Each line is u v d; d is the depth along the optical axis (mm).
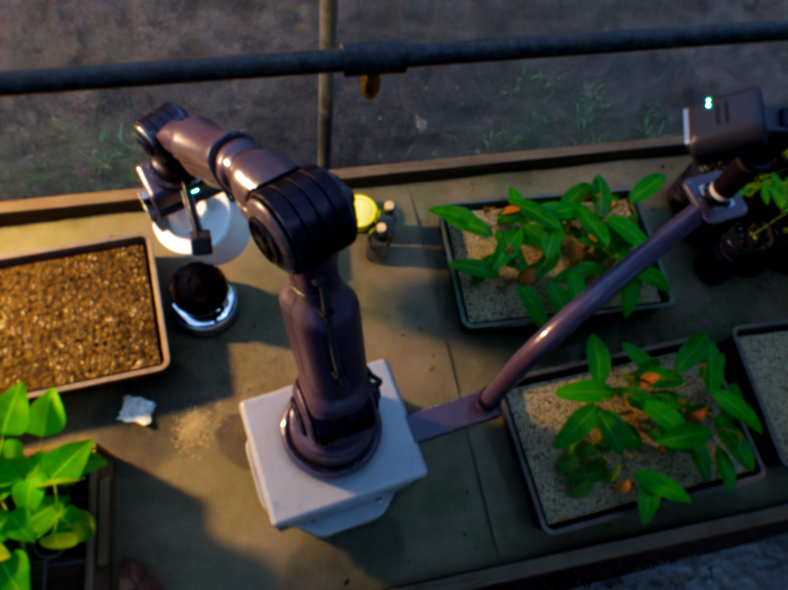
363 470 874
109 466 981
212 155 568
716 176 798
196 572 965
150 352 1040
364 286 1183
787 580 1835
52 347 1026
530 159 1294
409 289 1192
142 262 1100
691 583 1803
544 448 1049
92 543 879
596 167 1347
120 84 441
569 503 1018
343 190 506
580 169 1342
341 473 847
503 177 1310
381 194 1264
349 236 517
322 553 996
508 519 1043
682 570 1814
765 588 1820
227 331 1118
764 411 1101
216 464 1032
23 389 823
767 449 1109
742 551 1853
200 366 1088
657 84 2541
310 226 491
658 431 1030
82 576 936
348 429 736
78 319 1049
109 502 910
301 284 557
